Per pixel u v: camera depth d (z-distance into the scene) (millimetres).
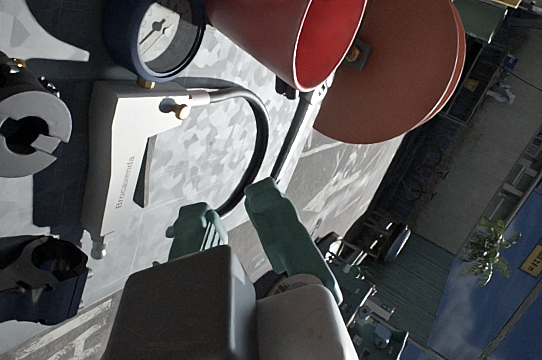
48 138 233
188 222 182
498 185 10443
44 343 1778
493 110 10153
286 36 273
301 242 157
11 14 210
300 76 336
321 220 5281
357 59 713
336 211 5822
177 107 305
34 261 293
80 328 1956
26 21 218
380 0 711
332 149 4065
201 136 411
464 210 10963
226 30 318
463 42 771
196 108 381
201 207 188
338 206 5764
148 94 283
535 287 6377
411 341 7506
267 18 278
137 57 252
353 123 782
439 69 690
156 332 93
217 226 191
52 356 1873
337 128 799
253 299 114
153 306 100
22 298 262
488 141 10347
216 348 84
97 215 309
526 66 9638
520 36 9575
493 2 4292
